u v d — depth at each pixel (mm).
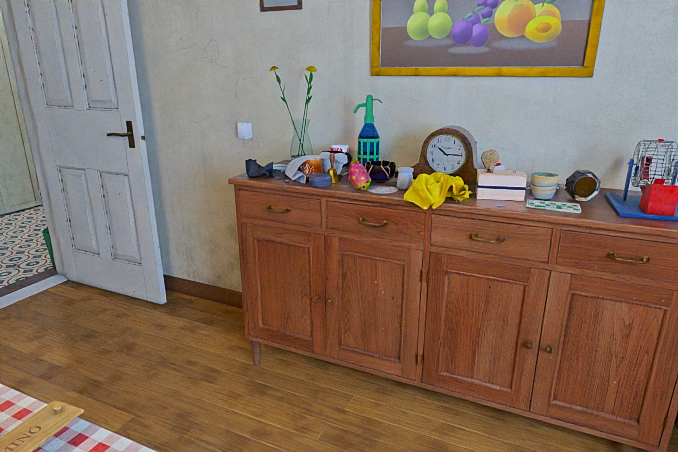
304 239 1907
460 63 1895
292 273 1993
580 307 1531
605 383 1569
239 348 2402
